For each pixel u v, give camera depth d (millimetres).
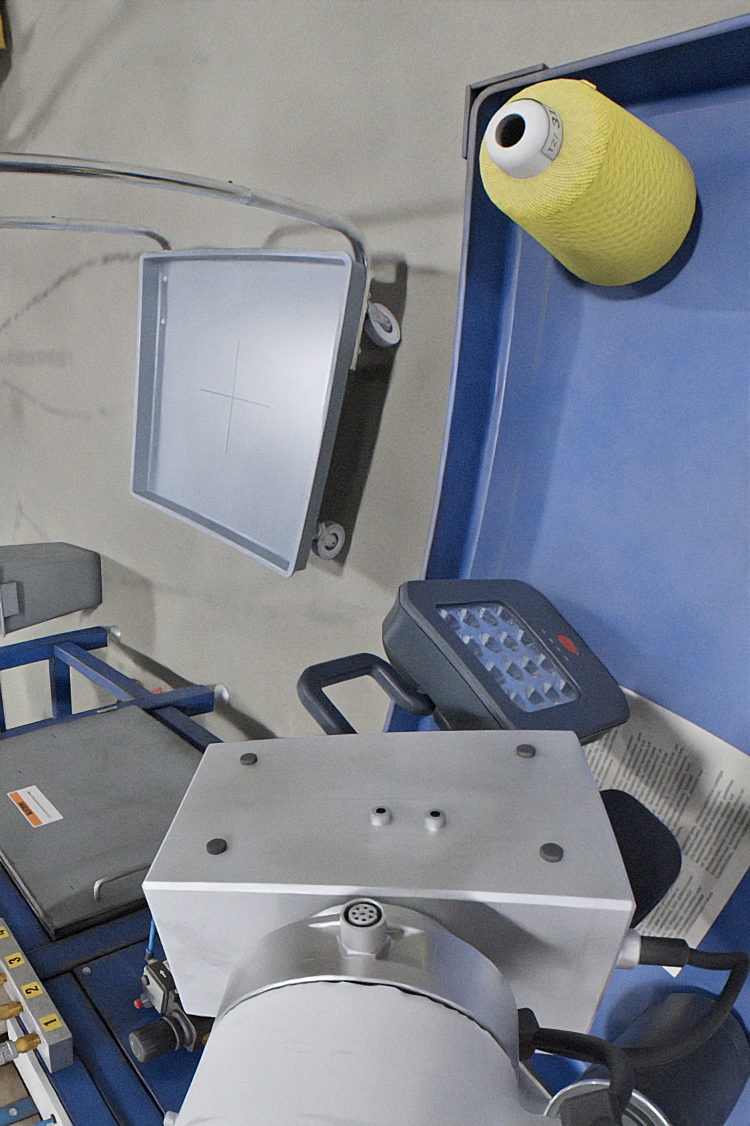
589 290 112
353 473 823
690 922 208
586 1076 213
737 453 101
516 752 140
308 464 768
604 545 181
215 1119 108
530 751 136
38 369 1503
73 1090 756
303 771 177
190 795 194
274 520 902
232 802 181
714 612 145
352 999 107
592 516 179
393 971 107
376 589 915
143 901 952
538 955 118
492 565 247
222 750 206
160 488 1135
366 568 912
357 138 378
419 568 808
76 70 596
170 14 375
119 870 992
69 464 1640
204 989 193
